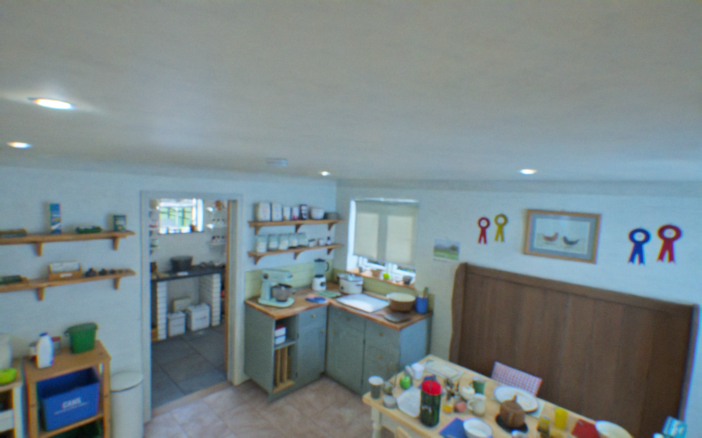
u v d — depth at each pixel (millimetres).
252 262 3616
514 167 1719
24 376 2381
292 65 454
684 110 579
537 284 2726
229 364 3635
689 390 2044
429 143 1067
